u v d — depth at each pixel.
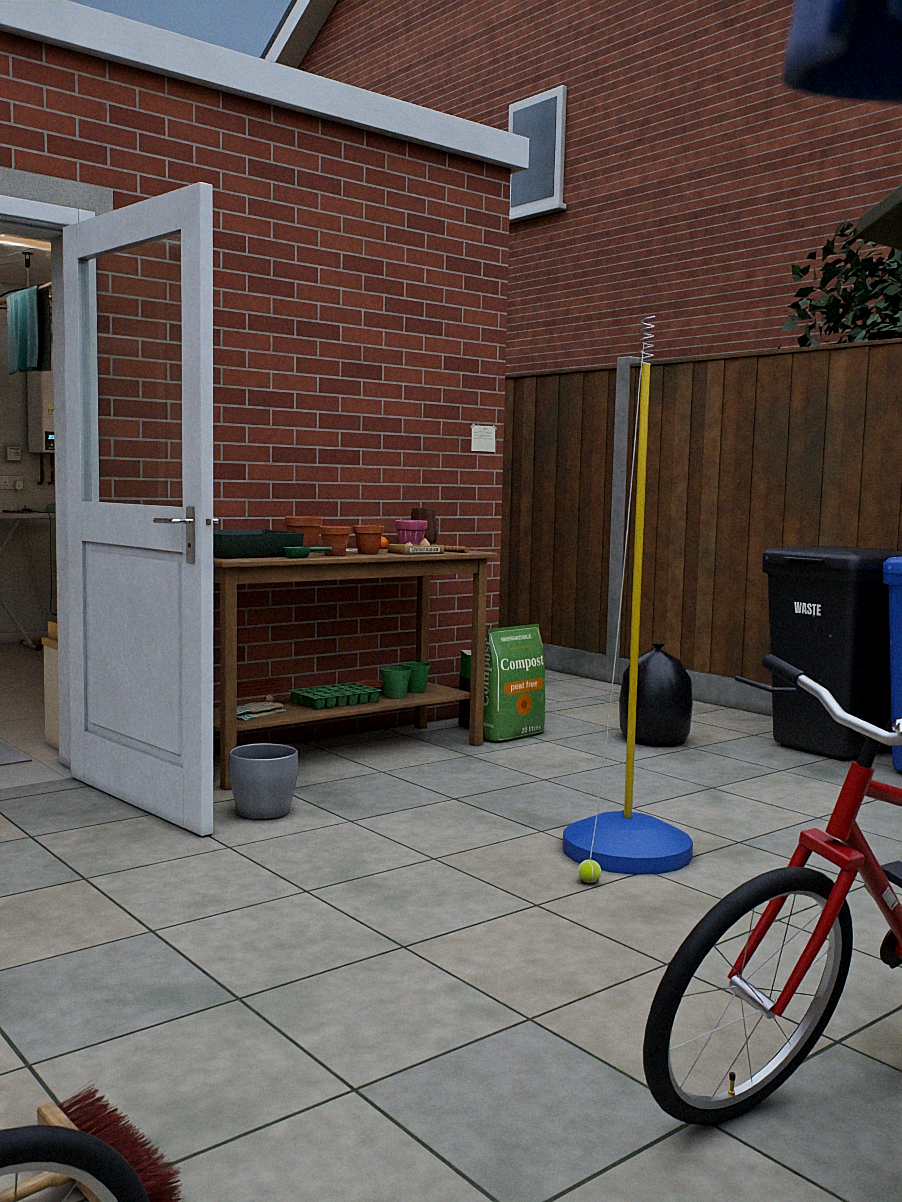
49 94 3.843
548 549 6.694
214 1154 1.852
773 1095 2.069
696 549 5.830
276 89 4.323
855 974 2.592
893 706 4.402
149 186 4.097
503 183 5.174
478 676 4.712
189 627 3.438
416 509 4.823
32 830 3.501
